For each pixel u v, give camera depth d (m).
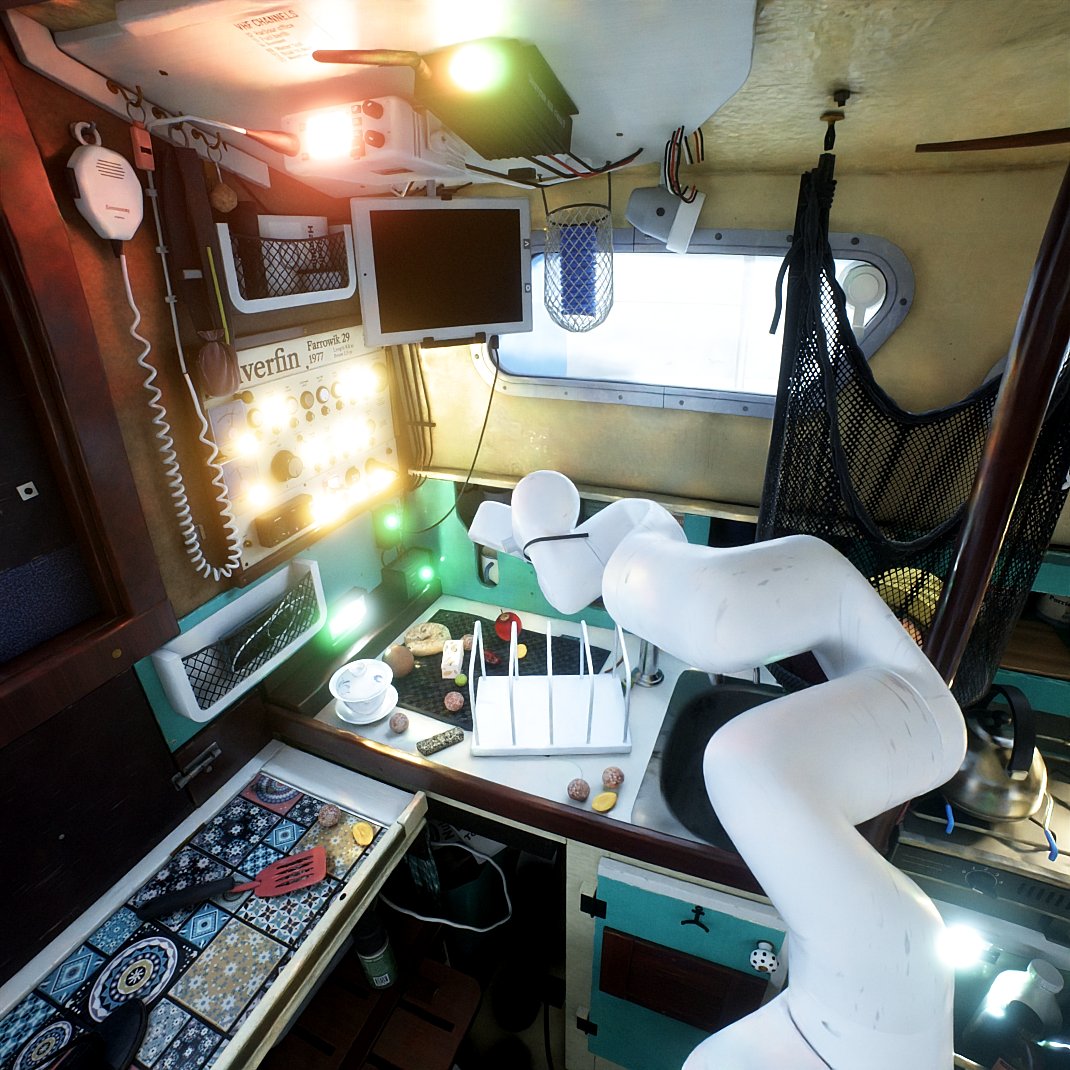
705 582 0.379
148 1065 0.568
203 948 0.668
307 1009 0.853
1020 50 0.479
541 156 0.732
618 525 0.630
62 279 0.577
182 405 0.756
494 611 1.293
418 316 0.774
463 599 1.338
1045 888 0.715
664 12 0.435
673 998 0.883
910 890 0.271
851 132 0.624
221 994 0.623
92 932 0.690
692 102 0.562
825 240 0.657
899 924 0.259
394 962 0.881
